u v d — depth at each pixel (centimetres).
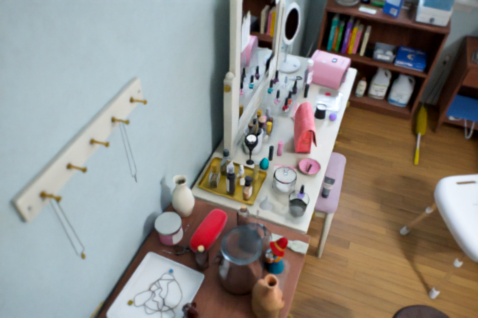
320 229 229.3
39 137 68.4
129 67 88.7
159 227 116.2
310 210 144.7
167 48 103.0
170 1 97.7
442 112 278.7
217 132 164.7
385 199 246.6
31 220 70.0
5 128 61.0
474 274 213.3
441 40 254.7
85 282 97.0
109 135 88.8
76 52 71.1
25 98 63.0
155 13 92.7
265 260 117.1
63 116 72.6
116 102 84.9
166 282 112.4
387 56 273.9
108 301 108.4
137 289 110.6
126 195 104.4
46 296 83.4
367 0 261.6
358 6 261.1
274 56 183.9
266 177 154.0
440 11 239.8
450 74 288.8
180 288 111.2
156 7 92.3
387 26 284.2
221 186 150.3
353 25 277.8
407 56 275.7
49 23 63.4
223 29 137.6
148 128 105.6
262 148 165.9
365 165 266.1
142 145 105.0
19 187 67.2
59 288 87.1
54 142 72.3
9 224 67.4
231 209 145.2
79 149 77.3
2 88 58.4
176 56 109.2
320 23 302.2
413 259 218.2
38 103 65.9
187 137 134.2
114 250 106.8
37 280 79.0
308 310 196.1
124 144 89.1
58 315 89.8
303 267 212.2
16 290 73.9
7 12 55.6
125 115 89.8
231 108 141.0
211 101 146.9
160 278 113.0
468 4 252.8
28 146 66.5
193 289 111.3
